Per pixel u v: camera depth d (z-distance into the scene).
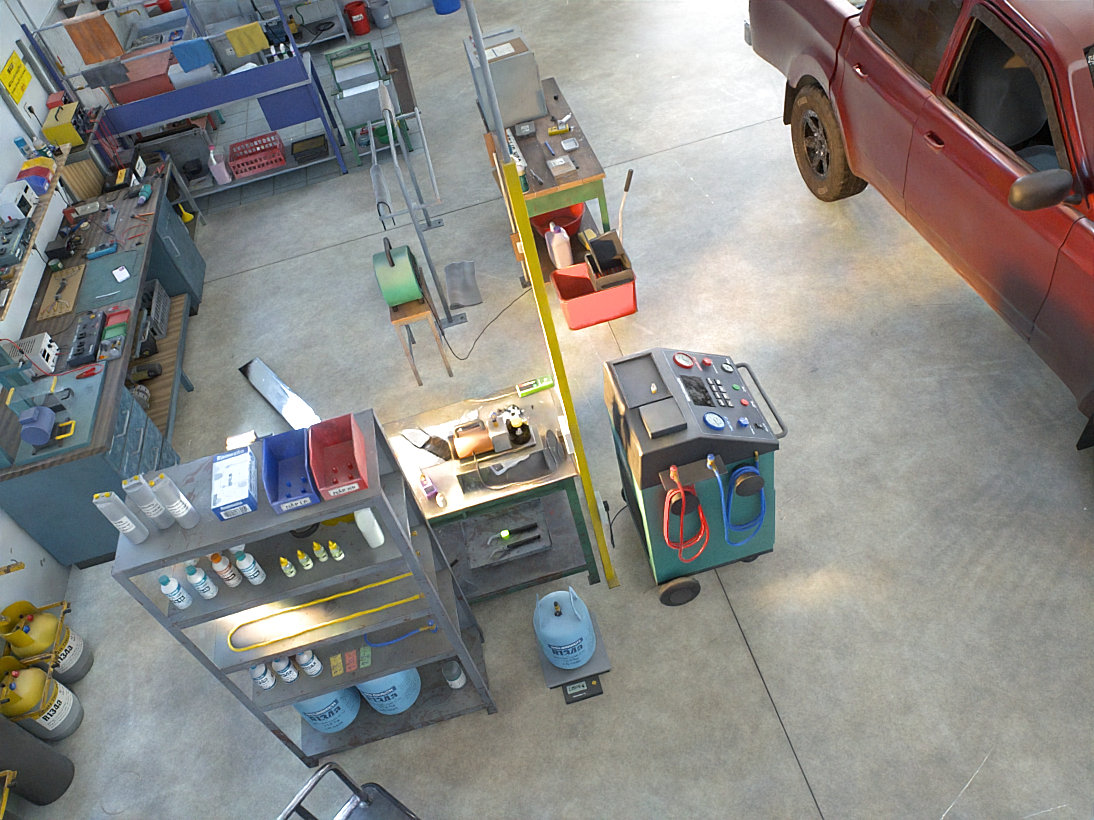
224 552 3.032
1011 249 3.874
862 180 5.474
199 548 2.631
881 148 4.738
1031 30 3.627
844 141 5.154
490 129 5.622
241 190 7.548
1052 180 3.361
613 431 3.836
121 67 6.483
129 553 2.667
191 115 6.780
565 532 4.152
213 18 9.320
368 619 3.130
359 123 7.179
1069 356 3.746
